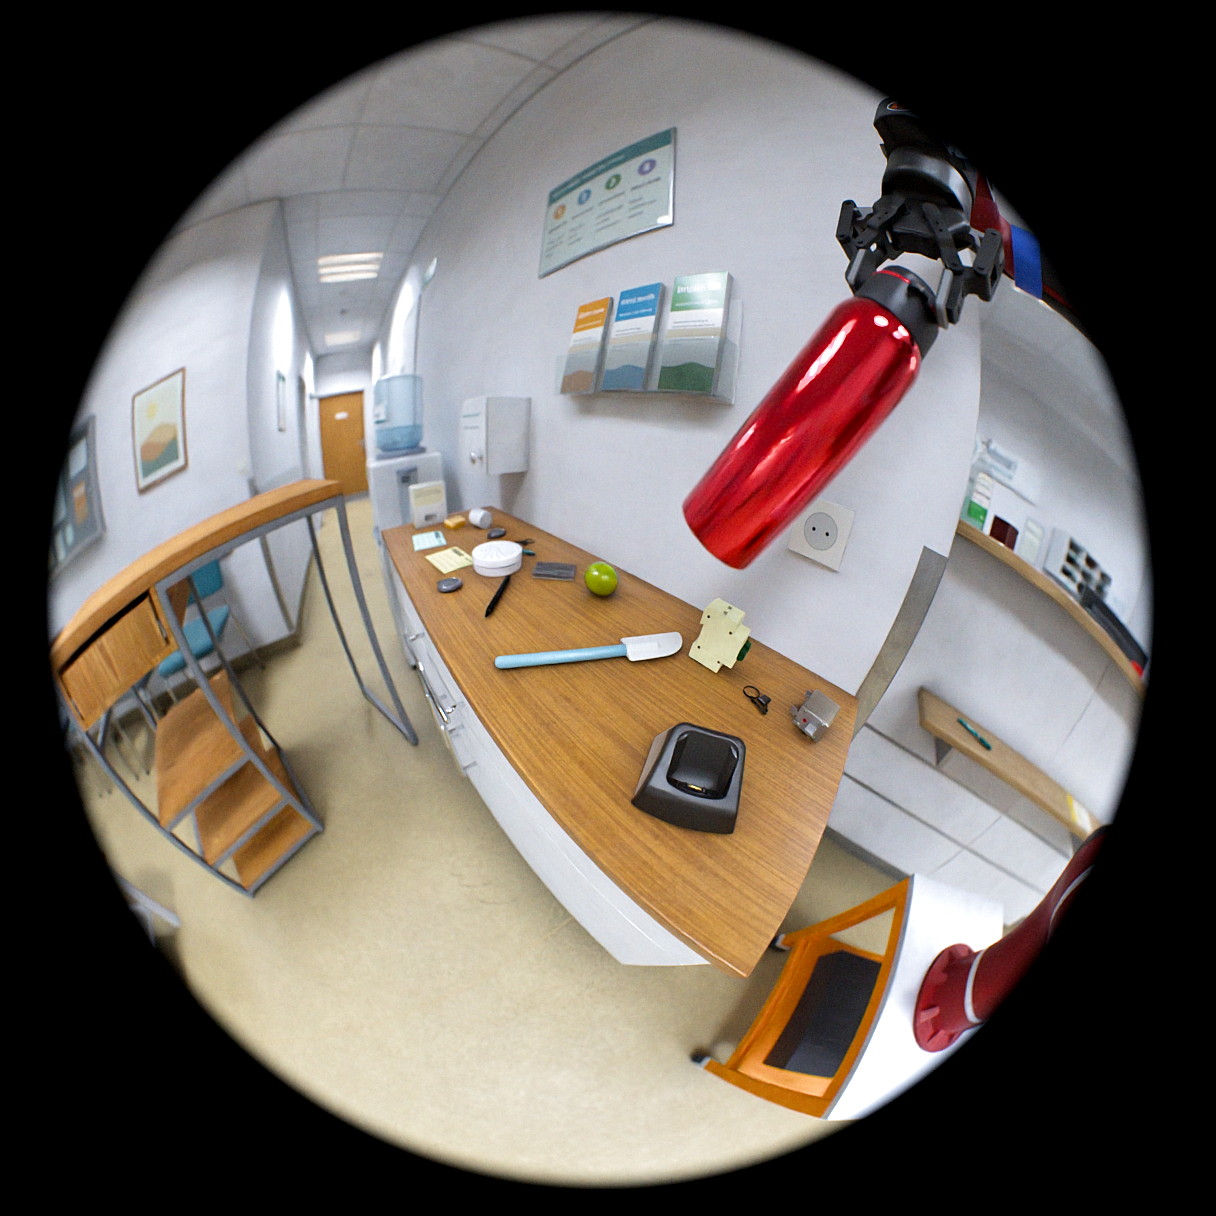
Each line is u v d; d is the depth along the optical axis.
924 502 0.242
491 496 1.069
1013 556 0.227
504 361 0.795
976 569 0.352
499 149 0.422
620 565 0.688
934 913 0.142
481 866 0.735
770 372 0.342
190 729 0.332
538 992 0.422
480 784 0.735
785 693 0.383
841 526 0.336
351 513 3.906
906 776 0.539
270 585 1.161
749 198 0.208
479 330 0.856
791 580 0.422
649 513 0.590
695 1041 0.278
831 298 0.228
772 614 0.460
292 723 0.962
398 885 0.602
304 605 1.732
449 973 0.415
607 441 0.611
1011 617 0.281
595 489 0.678
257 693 1.009
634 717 0.346
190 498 0.598
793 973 0.320
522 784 0.346
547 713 0.341
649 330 0.422
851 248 0.086
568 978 0.470
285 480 1.559
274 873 0.413
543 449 0.774
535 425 0.770
